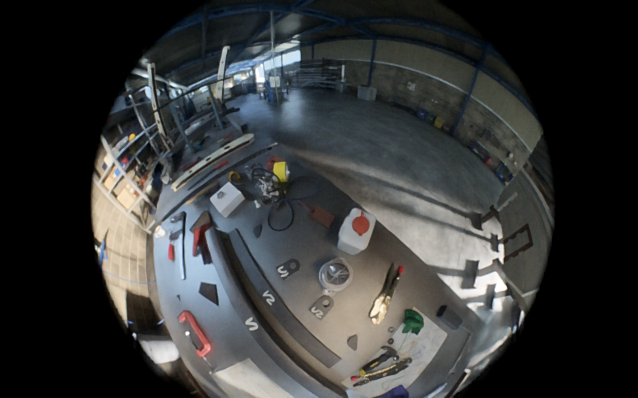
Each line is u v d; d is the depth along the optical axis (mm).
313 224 576
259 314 329
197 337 200
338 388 155
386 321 332
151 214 1221
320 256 493
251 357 221
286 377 187
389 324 323
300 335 303
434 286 388
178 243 446
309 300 391
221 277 354
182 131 765
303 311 365
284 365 197
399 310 352
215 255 400
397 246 516
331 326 334
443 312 302
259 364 208
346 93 7453
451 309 278
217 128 1415
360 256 495
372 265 471
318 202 647
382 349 261
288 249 505
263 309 355
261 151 991
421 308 341
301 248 510
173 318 201
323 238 539
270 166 784
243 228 546
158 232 407
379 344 277
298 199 648
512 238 506
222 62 763
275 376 183
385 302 366
